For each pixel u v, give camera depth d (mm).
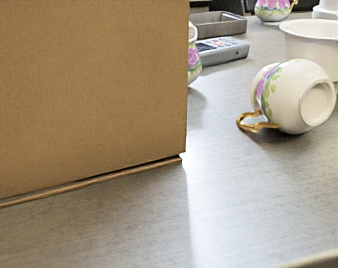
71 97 302
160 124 349
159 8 304
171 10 309
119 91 318
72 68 293
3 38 264
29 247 279
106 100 316
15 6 259
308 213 313
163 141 359
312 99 397
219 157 388
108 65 305
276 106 394
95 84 306
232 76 596
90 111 314
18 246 279
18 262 266
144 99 331
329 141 417
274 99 394
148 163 370
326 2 754
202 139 420
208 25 782
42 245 280
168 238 287
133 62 313
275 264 266
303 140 419
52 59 284
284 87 388
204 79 584
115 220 304
